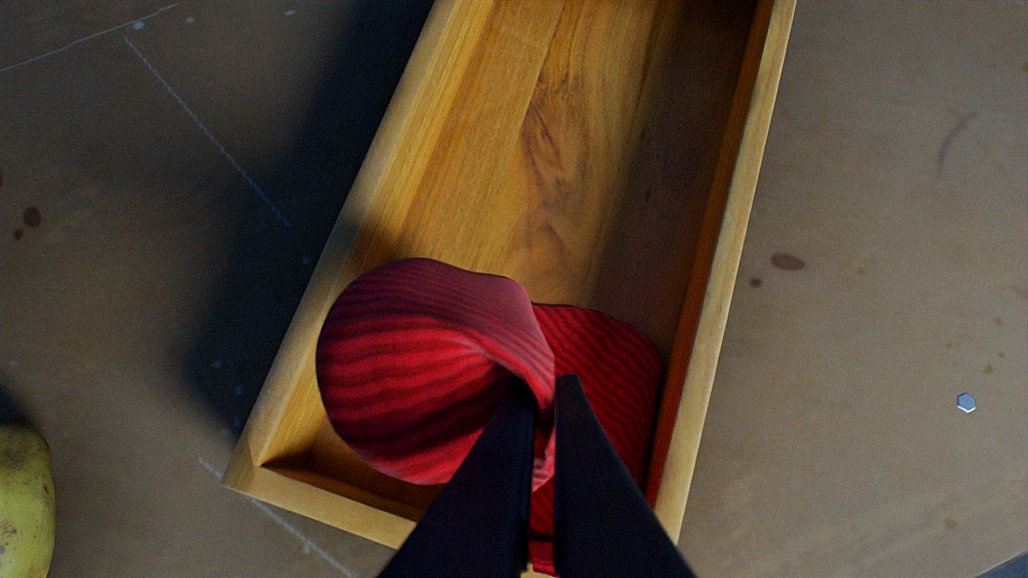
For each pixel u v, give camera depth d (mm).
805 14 319
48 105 313
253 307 277
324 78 314
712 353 212
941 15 316
